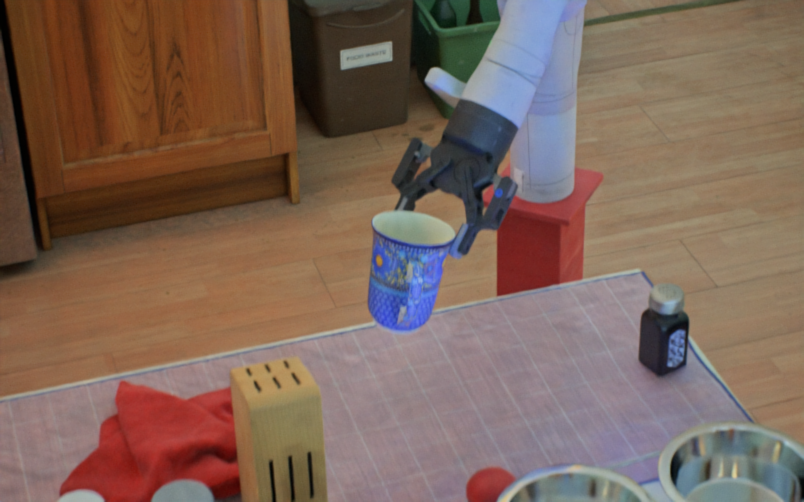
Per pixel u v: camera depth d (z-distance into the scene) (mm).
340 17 4254
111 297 3903
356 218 4137
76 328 3810
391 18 4267
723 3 5007
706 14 4954
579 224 2630
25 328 3815
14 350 3751
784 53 4751
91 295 3910
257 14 3888
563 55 2425
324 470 1824
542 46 2005
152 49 3854
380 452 2032
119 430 2068
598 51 4789
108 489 1977
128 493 1977
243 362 2180
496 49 2008
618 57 4757
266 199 4217
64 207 4068
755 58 4732
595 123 4469
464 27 4352
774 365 3632
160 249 4054
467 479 1989
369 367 2164
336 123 4421
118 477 2000
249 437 1790
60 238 4104
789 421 3483
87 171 3962
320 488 1835
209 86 3942
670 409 2081
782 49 4770
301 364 1839
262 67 3957
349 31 4284
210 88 3946
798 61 4711
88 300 3895
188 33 3859
